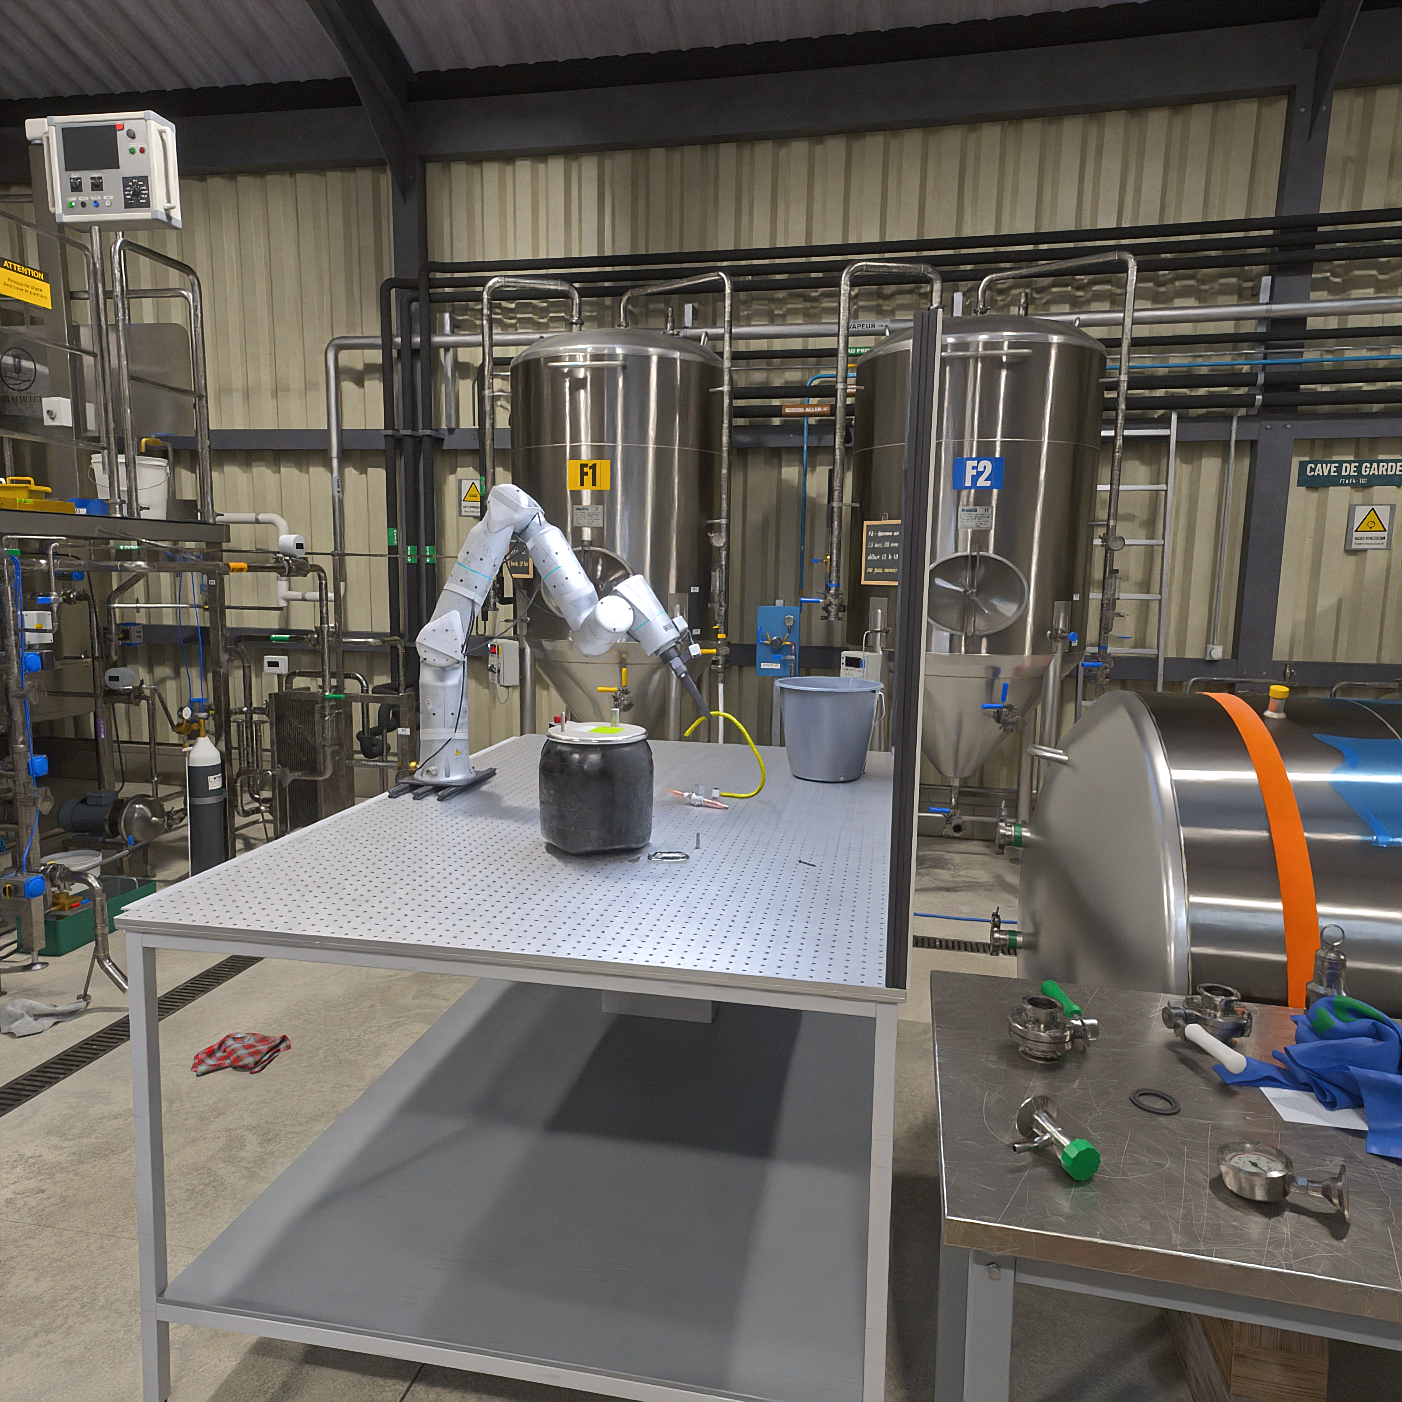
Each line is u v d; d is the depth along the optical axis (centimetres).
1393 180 497.9
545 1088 246.3
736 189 558.3
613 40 547.6
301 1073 297.2
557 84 565.6
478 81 574.6
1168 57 497.4
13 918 421.8
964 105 518.4
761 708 593.2
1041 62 508.9
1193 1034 126.4
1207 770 175.9
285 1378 188.8
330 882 187.6
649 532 454.7
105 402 388.7
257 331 627.7
